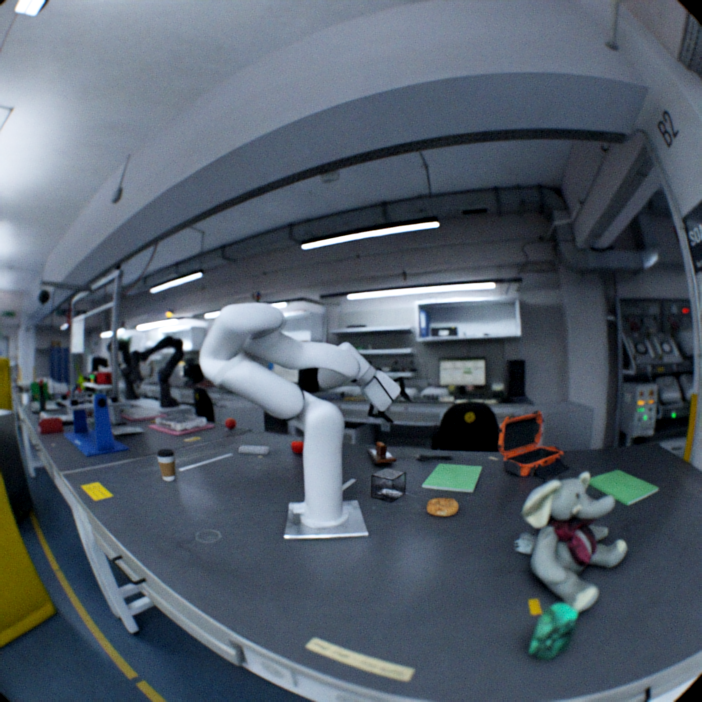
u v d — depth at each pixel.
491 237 3.244
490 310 3.361
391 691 0.211
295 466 1.192
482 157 2.350
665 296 2.272
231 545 0.591
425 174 2.784
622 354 2.384
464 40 0.762
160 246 4.338
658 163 0.603
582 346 2.683
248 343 0.767
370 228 2.818
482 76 0.765
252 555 0.560
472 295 3.497
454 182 2.884
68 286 1.782
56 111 1.051
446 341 3.578
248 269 4.876
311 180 2.947
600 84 0.557
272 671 0.318
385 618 0.371
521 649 0.233
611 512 0.516
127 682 0.431
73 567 1.024
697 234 0.502
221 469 1.108
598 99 0.644
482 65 0.746
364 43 0.971
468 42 0.756
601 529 0.395
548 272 3.063
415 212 3.287
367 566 0.533
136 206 1.754
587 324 2.655
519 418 1.053
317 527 0.686
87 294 2.067
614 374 2.658
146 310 6.414
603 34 0.423
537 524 0.430
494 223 3.220
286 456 1.324
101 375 1.703
